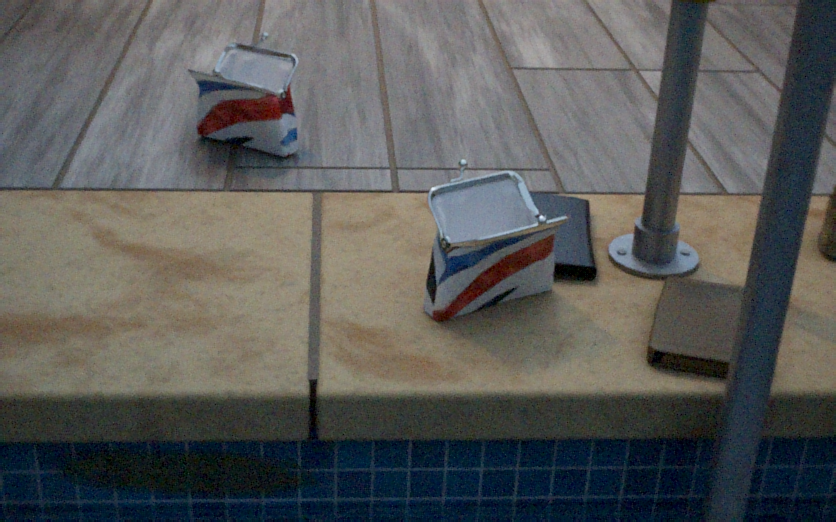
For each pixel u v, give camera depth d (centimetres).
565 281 89.2
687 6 82.6
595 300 86.7
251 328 81.6
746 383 70.4
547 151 113.0
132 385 74.8
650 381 77.2
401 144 113.2
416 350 79.7
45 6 151.9
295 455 78.3
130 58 134.0
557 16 155.7
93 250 91.3
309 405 75.6
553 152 112.7
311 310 84.5
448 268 81.5
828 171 110.6
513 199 86.2
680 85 85.2
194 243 92.9
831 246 93.8
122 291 85.6
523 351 80.0
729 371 71.4
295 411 75.1
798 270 92.1
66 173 104.4
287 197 101.3
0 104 119.3
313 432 77.9
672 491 81.5
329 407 75.1
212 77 105.5
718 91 130.4
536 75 133.4
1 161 106.2
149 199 100.0
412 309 84.6
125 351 78.4
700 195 105.1
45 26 144.0
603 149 113.8
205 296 85.4
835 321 85.1
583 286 88.6
